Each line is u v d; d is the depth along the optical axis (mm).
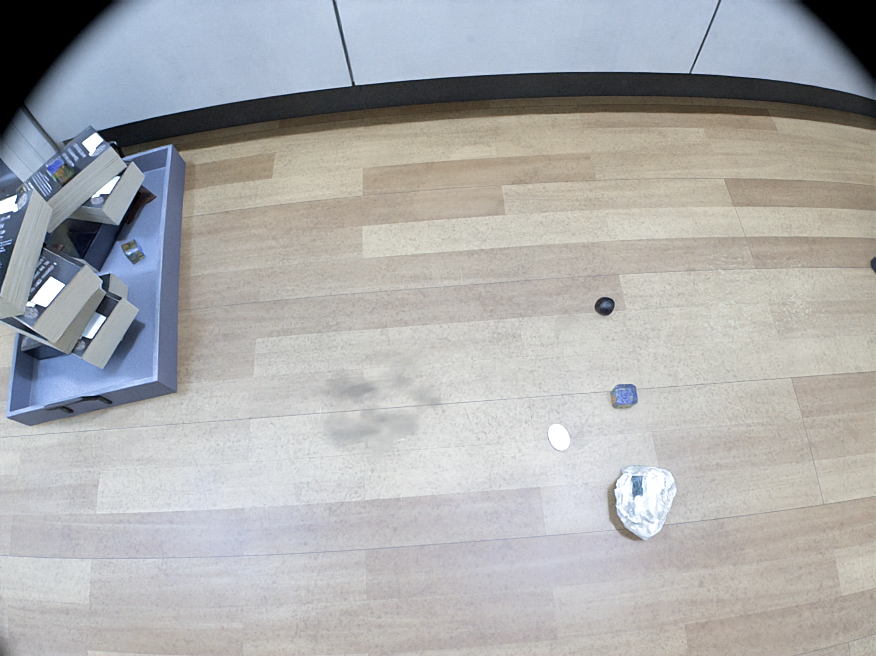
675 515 620
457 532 620
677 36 674
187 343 717
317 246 765
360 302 730
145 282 741
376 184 802
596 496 631
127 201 728
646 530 569
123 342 708
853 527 605
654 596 589
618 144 822
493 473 643
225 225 785
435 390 683
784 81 810
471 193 791
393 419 671
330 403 680
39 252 540
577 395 675
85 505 640
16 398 652
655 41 685
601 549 609
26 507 639
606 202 780
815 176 800
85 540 624
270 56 671
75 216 721
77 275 541
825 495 621
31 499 643
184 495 643
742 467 637
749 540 606
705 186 790
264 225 782
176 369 700
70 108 680
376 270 748
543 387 680
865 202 782
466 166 810
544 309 719
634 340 700
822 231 760
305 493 641
